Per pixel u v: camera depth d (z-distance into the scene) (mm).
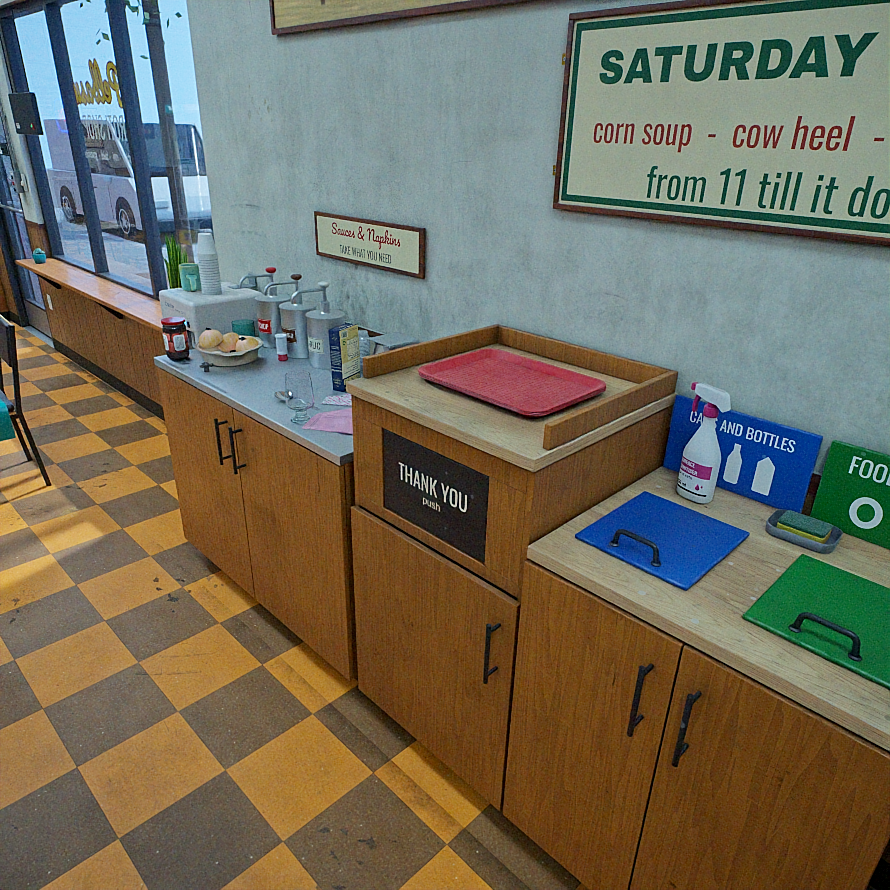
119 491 3451
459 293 2136
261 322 2669
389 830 1814
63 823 1810
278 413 2087
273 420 2037
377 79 2122
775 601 1243
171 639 2467
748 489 1614
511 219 1909
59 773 1949
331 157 2388
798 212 1377
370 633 1983
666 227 1596
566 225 1788
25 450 3703
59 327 5322
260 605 2655
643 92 1530
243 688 2260
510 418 1517
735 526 1502
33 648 2409
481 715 1699
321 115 2361
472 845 1781
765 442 1552
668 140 1521
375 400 1646
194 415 2446
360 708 2194
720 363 1598
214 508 2566
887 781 1000
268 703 2204
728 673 1143
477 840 1793
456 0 1815
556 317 1896
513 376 1742
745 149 1413
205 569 2859
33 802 1864
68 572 2820
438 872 1714
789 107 1335
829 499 1487
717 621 1205
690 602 1253
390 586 1830
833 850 1097
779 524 1465
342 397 2206
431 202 2109
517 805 1700
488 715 1677
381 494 1767
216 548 2671
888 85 1215
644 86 1525
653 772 1335
